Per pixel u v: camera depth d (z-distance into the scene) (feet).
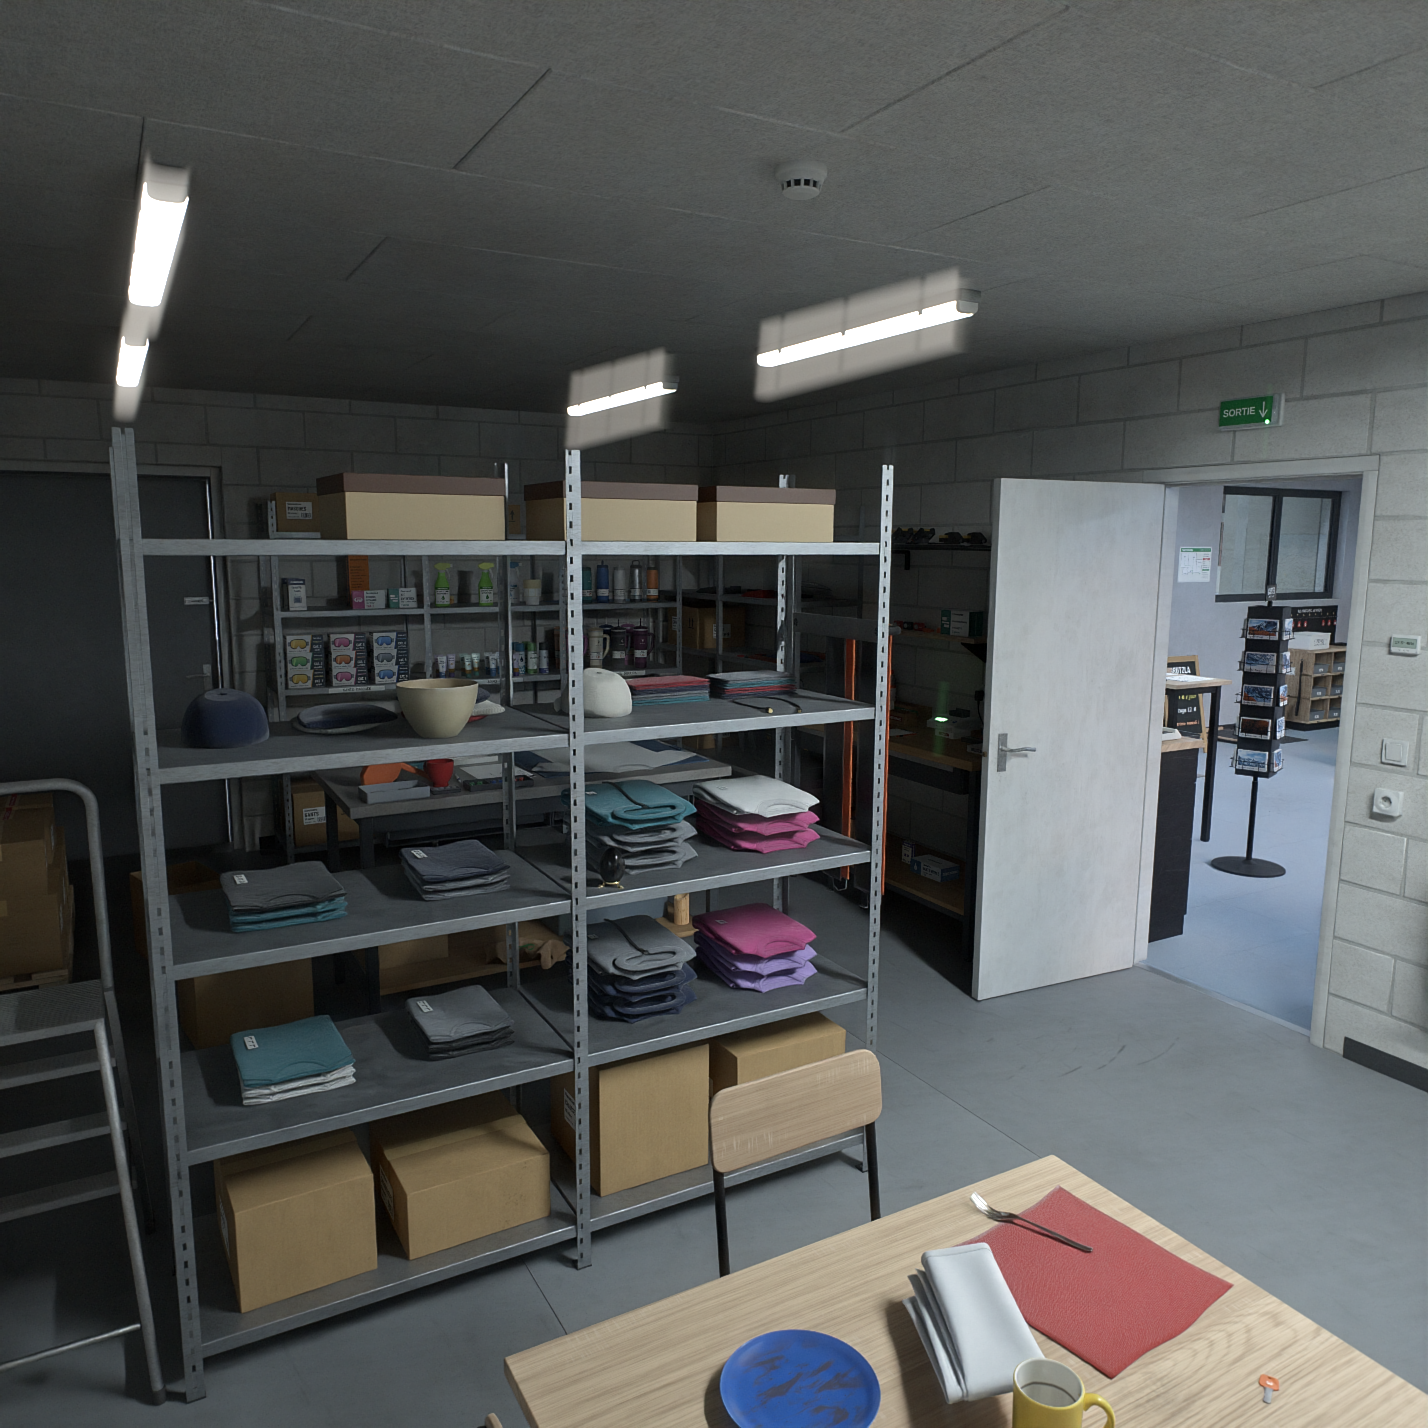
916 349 14.968
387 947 13.323
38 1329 8.236
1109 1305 5.024
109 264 10.573
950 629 17.361
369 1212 8.252
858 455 19.936
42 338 14.502
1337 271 10.584
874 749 9.721
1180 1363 4.683
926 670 18.711
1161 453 14.307
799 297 11.833
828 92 6.443
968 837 15.347
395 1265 8.385
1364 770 12.281
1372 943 12.341
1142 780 14.912
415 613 20.191
